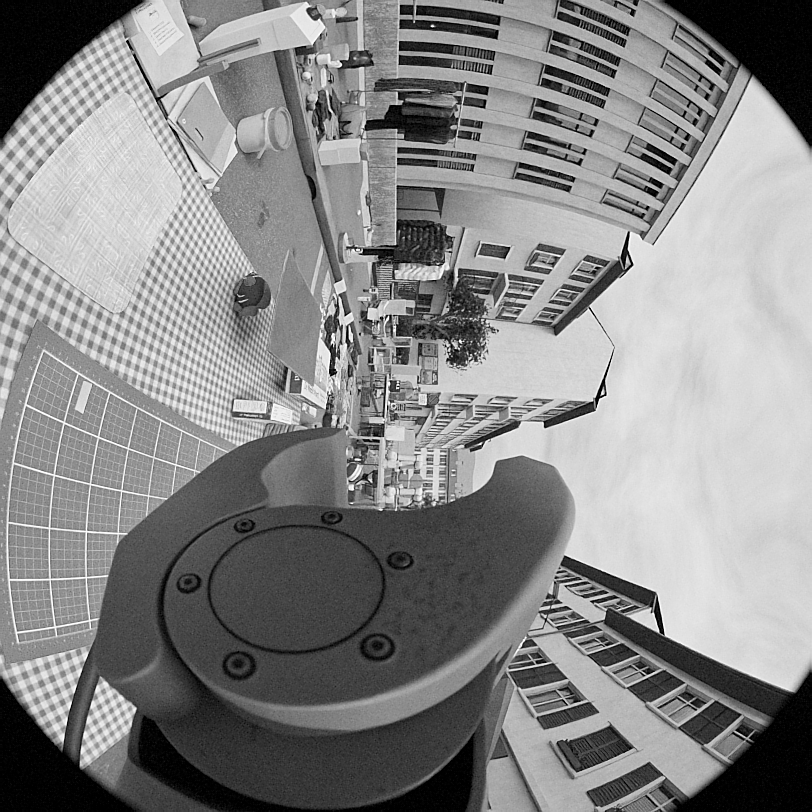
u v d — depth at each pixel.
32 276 0.107
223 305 0.462
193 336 0.388
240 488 0.062
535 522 0.056
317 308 0.632
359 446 8.427
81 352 0.184
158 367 0.316
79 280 0.164
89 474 0.197
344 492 0.140
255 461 0.076
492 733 1.847
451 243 3.772
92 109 0.081
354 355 6.706
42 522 0.126
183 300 0.350
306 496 0.101
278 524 0.052
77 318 0.173
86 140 0.098
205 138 0.860
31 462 0.124
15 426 0.108
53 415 0.153
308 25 0.599
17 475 0.106
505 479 0.078
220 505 0.055
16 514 0.098
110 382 0.230
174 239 0.298
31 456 0.124
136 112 0.136
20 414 0.113
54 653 0.084
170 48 0.353
